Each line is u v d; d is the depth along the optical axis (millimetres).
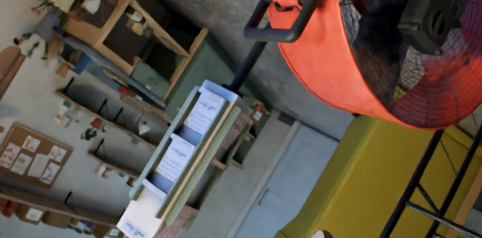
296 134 5717
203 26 4159
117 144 4552
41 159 3818
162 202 1725
